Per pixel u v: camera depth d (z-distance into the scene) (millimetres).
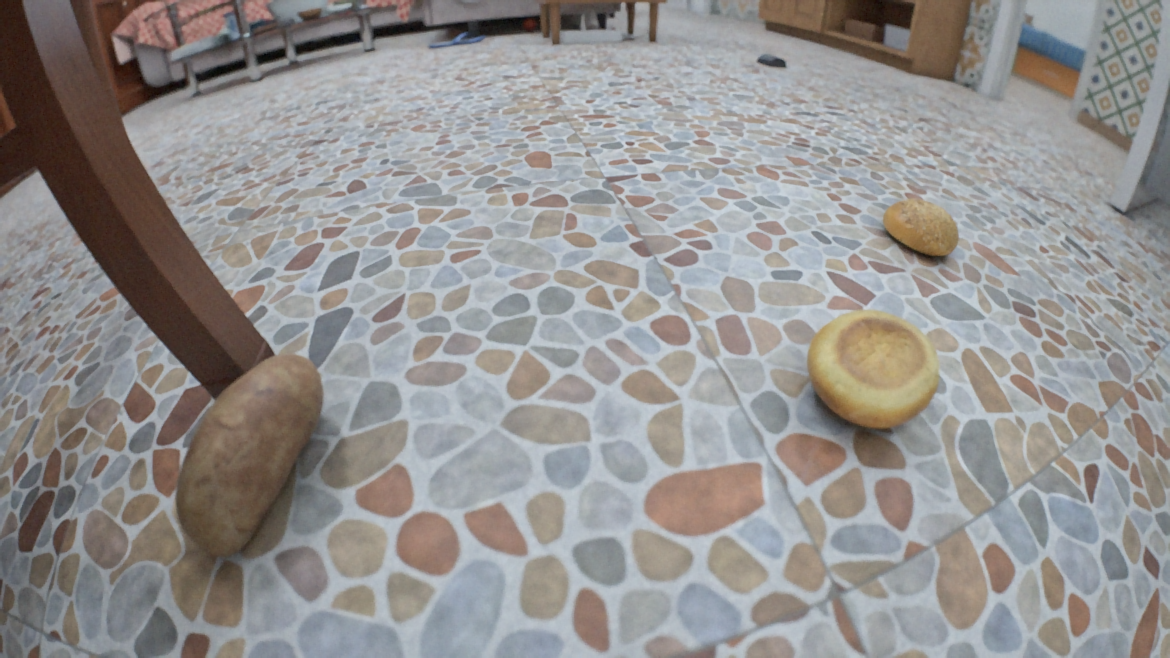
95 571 128
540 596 153
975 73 1274
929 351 191
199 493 135
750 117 646
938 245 316
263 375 173
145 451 191
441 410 225
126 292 155
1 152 98
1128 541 113
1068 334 247
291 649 127
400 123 658
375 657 130
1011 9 1009
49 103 94
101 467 176
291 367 186
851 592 143
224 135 762
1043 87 2714
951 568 141
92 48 209
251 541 161
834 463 192
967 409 207
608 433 213
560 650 137
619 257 334
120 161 133
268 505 162
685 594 151
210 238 391
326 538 167
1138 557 102
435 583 156
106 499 161
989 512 157
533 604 150
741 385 234
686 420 218
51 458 172
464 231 371
